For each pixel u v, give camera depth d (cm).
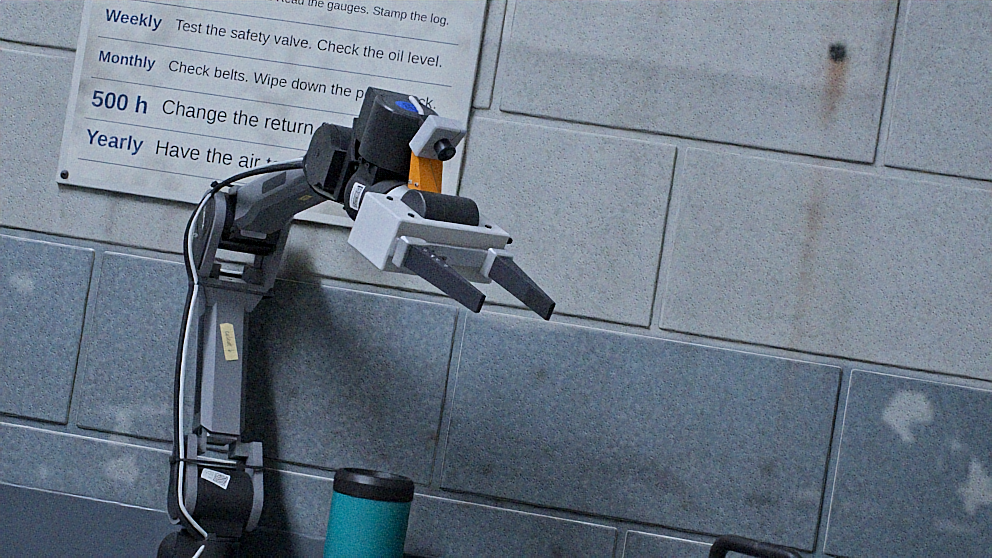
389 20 204.5
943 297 196.7
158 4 208.0
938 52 197.7
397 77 204.2
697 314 199.9
